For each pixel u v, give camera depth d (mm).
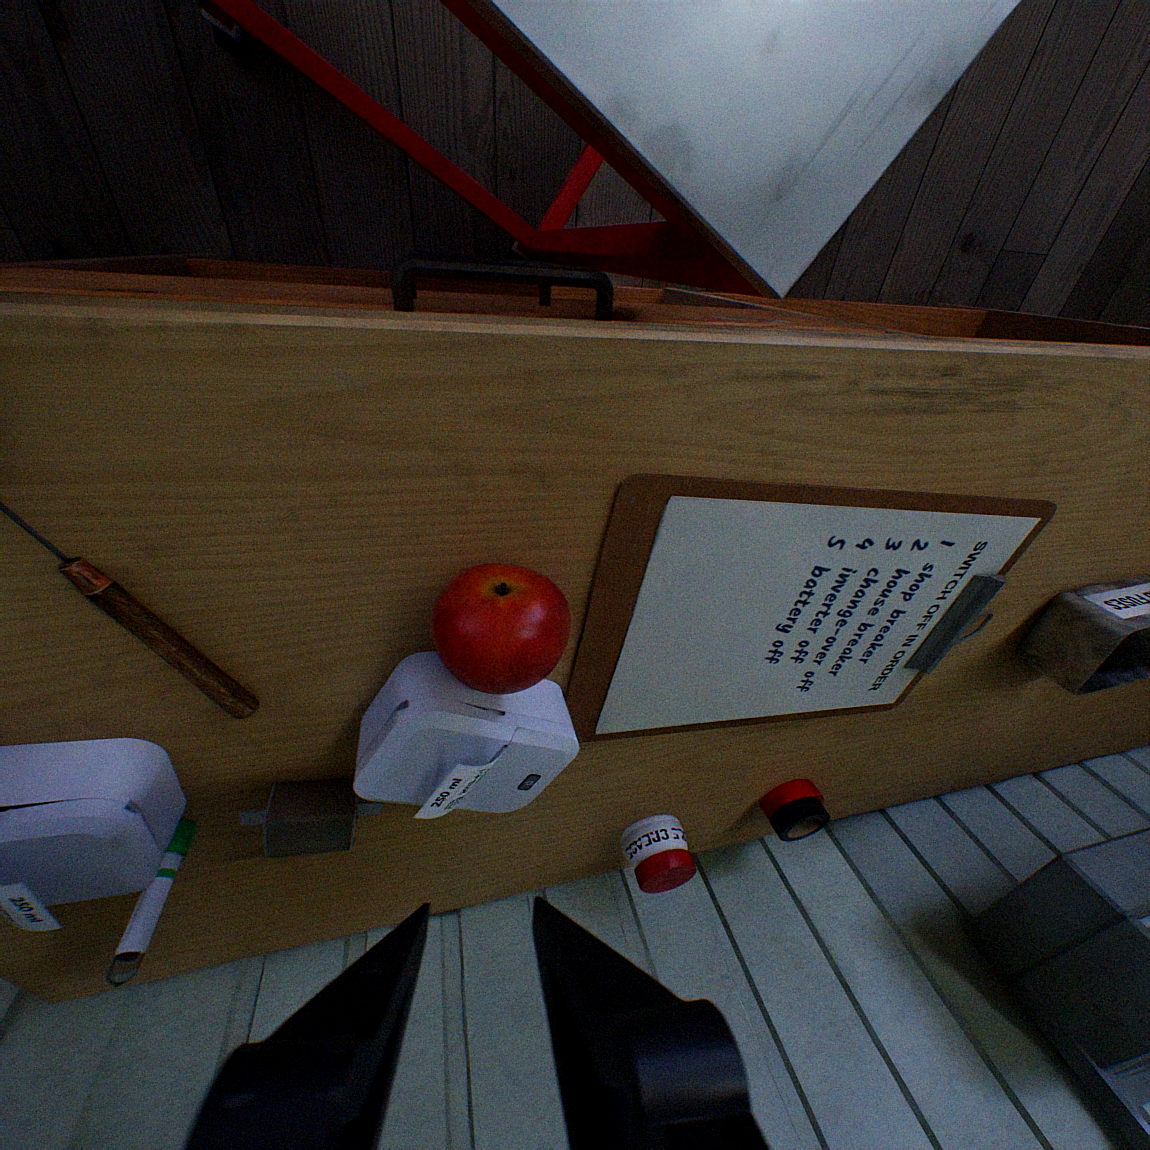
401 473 221
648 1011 94
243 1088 75
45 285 318
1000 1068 426
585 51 188
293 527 223
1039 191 1079
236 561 226
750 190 228
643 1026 89
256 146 753
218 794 313
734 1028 436
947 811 636
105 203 749
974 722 531
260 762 305
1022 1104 408
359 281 769
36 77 665
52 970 383
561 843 464
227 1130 71
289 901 408
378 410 203
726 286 297
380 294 419
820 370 241
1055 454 317
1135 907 384
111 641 234
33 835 227
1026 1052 436
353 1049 82
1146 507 375
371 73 737
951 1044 437
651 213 928
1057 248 1168
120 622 218
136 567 217
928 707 484
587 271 276
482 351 200
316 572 239
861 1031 446
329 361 189
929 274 1129
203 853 344
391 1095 388
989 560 359
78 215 750
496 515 245
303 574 238
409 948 122
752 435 254
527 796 308
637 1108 81
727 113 209
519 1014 434
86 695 248
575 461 238
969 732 544
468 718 257
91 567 207
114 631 232
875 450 279
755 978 468
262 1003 429
